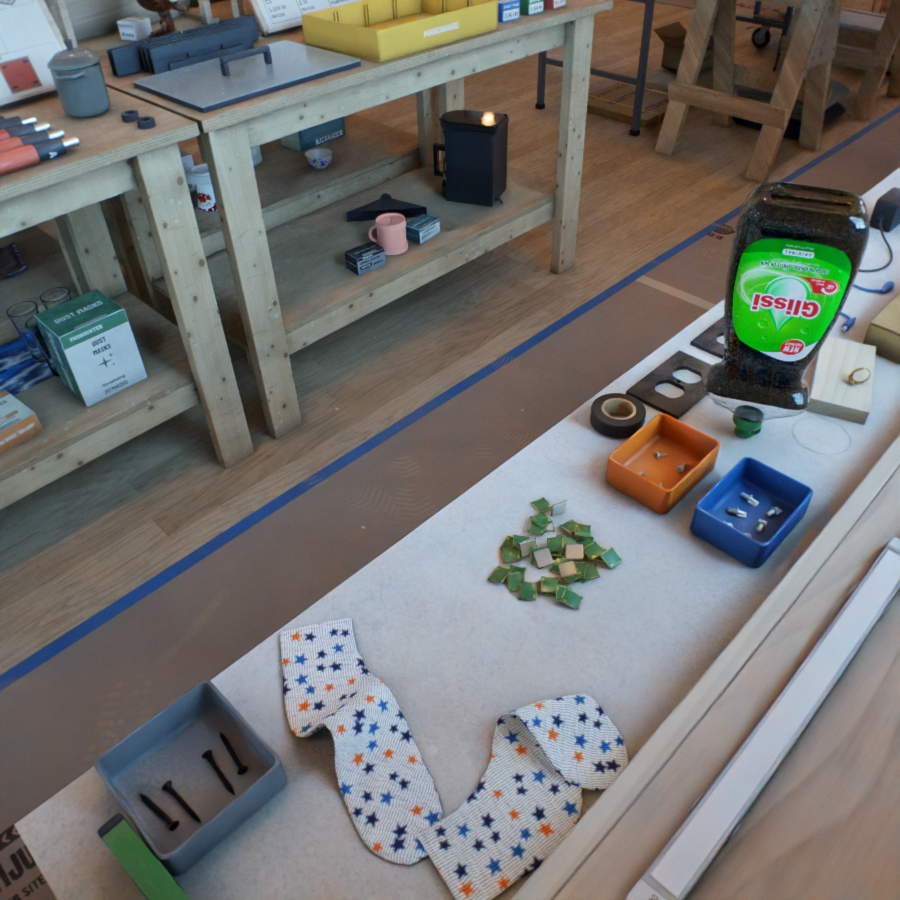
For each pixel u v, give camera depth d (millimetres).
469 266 2765
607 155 3518
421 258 2232
